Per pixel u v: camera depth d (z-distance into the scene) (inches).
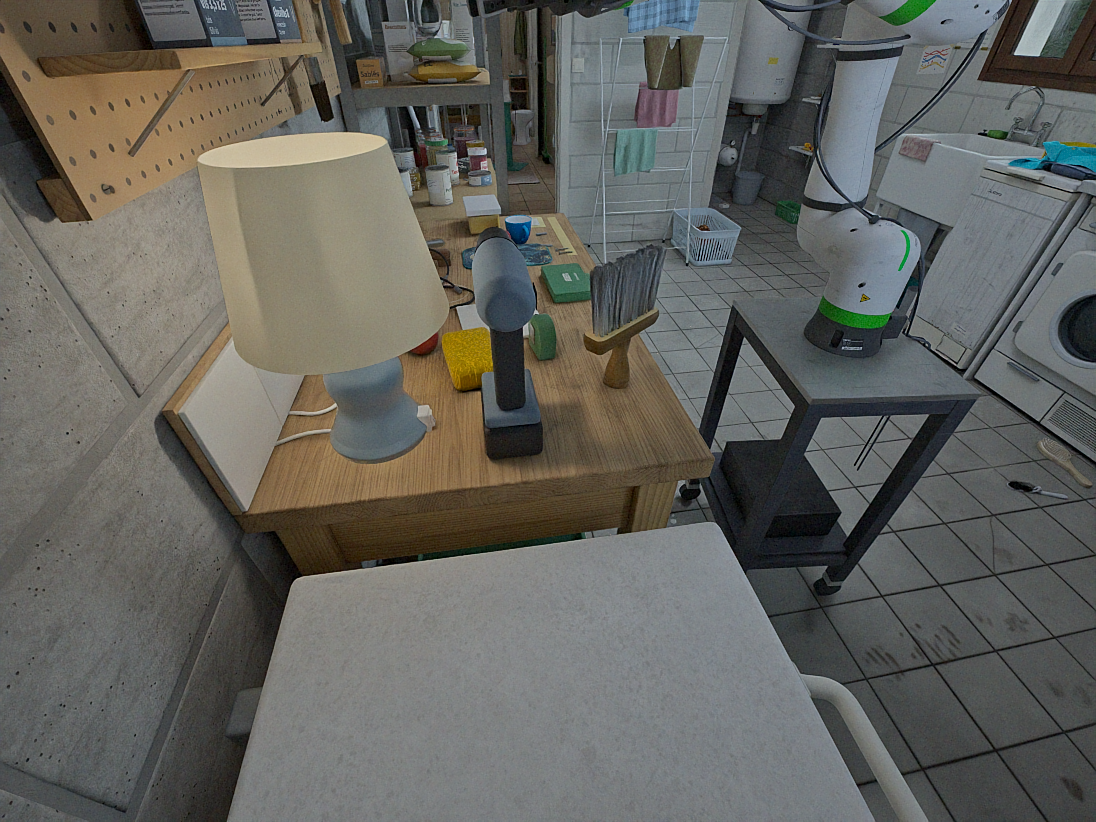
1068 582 54.24
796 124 157.71
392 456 22.91
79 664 12.60
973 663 47.46
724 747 14.68
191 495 18.30
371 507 21.55
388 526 24.54
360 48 59.78
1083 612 51.32
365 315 16.68
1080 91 81.86
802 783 13.90
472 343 28.39
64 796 11.70
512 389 20.91
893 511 43.44
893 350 39.26
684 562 19.92
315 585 19.22
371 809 13.54
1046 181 69.87
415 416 23.90
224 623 19.53
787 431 37.75
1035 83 88.63
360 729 15.17
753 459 53.55
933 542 59.05
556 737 14.97
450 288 38.64
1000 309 79.25
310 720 15.37
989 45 96.16
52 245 13.09
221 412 19.37
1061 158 73.60
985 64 97.13
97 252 14.73
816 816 13.27
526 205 175.83
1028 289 74.92
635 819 13.32
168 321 17.92
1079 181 67.06
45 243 12.87
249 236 14.83
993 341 81.24
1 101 11.84
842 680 46.57
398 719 15.40
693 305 110.81
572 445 23.91
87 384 13.95
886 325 38.73
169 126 17.24
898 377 36.20
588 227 140.01
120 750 13.54
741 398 82.80
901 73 117.19
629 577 19.40
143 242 16.92
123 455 15.08
